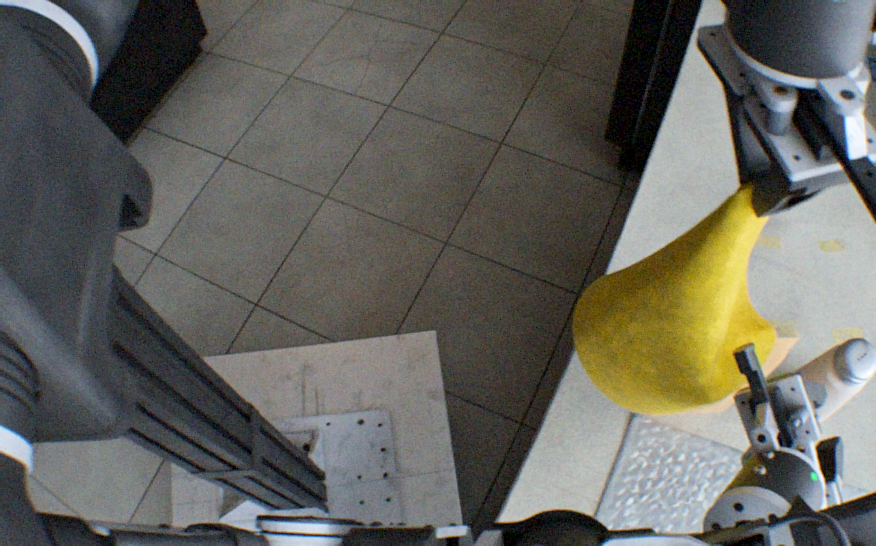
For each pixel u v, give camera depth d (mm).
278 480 616
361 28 1953
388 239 1585
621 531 321
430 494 846
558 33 1918
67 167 242
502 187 1647
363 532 310
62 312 227
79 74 274
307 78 1856
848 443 533
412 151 1710
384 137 1736
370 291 1520
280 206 1642
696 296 344
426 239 1582
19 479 188
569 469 540
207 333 1479
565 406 567
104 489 1295
